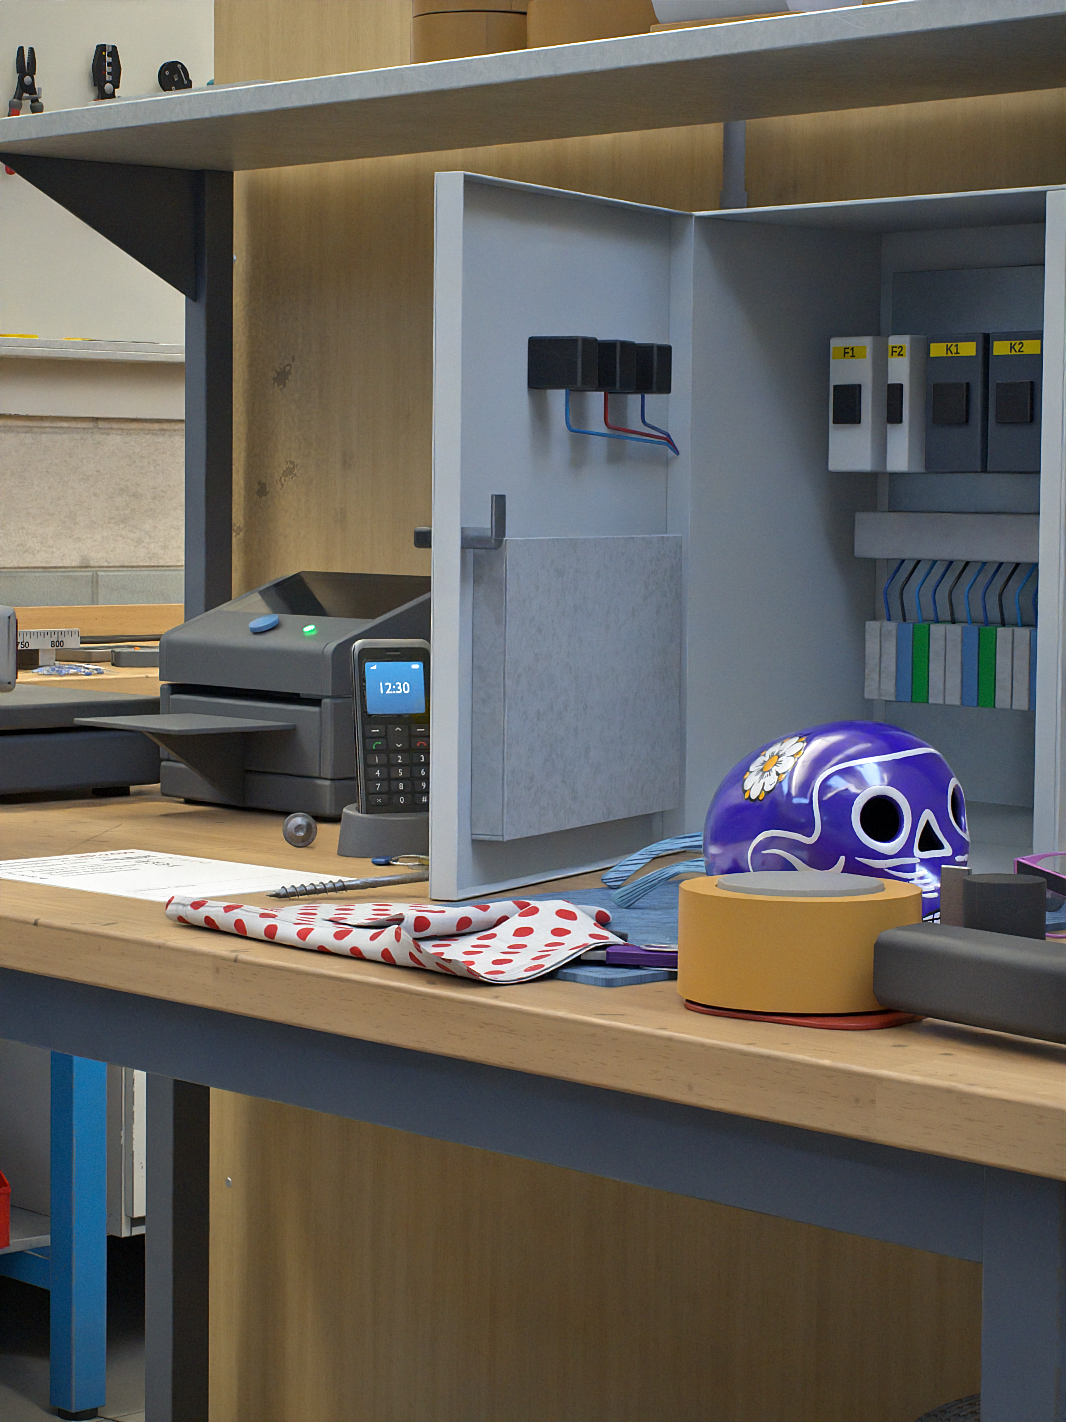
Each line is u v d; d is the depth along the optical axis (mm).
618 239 2024
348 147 2608
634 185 2506
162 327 4883
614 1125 1495
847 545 2198
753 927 1441
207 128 2479
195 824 2249
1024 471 2014
